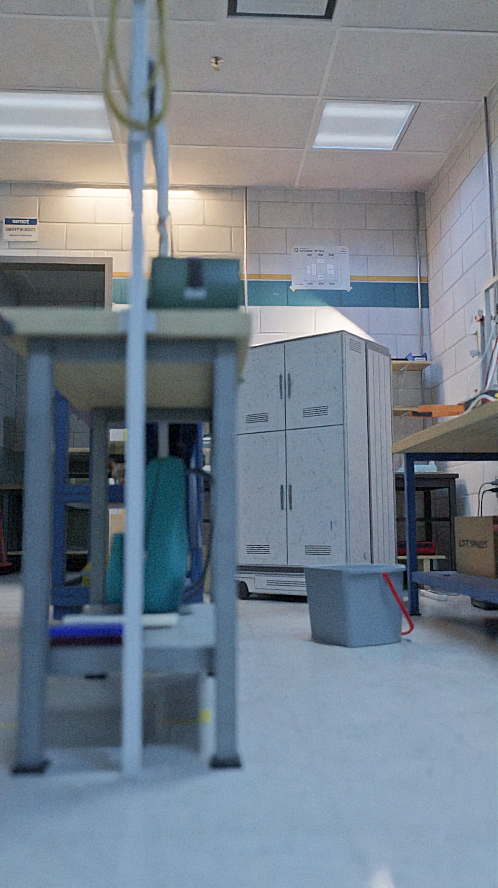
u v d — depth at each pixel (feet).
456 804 3.642
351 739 4.765
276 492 13.633
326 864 3.006
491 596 8.225
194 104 14.552
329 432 13.098
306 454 13.333
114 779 4.040
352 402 13.192
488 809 3.575
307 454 13.321
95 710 5.570
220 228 17.950
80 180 17.694
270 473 13.749
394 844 3.190
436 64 13.340
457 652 7.995
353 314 17.916
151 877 2.906
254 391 14.138
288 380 13.681
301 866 2.990
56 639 4.376
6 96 14.222
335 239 18.112
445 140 15.982
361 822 3.430
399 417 17.689
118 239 17.748
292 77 13.699
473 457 11.661
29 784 3.971
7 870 2.974
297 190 18.197
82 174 17.395
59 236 17.661
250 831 3.338
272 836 3.282
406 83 13.905
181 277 4.499
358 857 3.068
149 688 6.318
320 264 17.993
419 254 18.210
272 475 13.719
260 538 13.745
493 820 3.442
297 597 14.316
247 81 13.812
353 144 16.105
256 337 17.689
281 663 7.427
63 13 11.947
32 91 14.014
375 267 18.094
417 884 2.833
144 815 3.532
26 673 4.198
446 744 4.641
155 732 4.960
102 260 17.638
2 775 4.119
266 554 13.635
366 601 8.467
